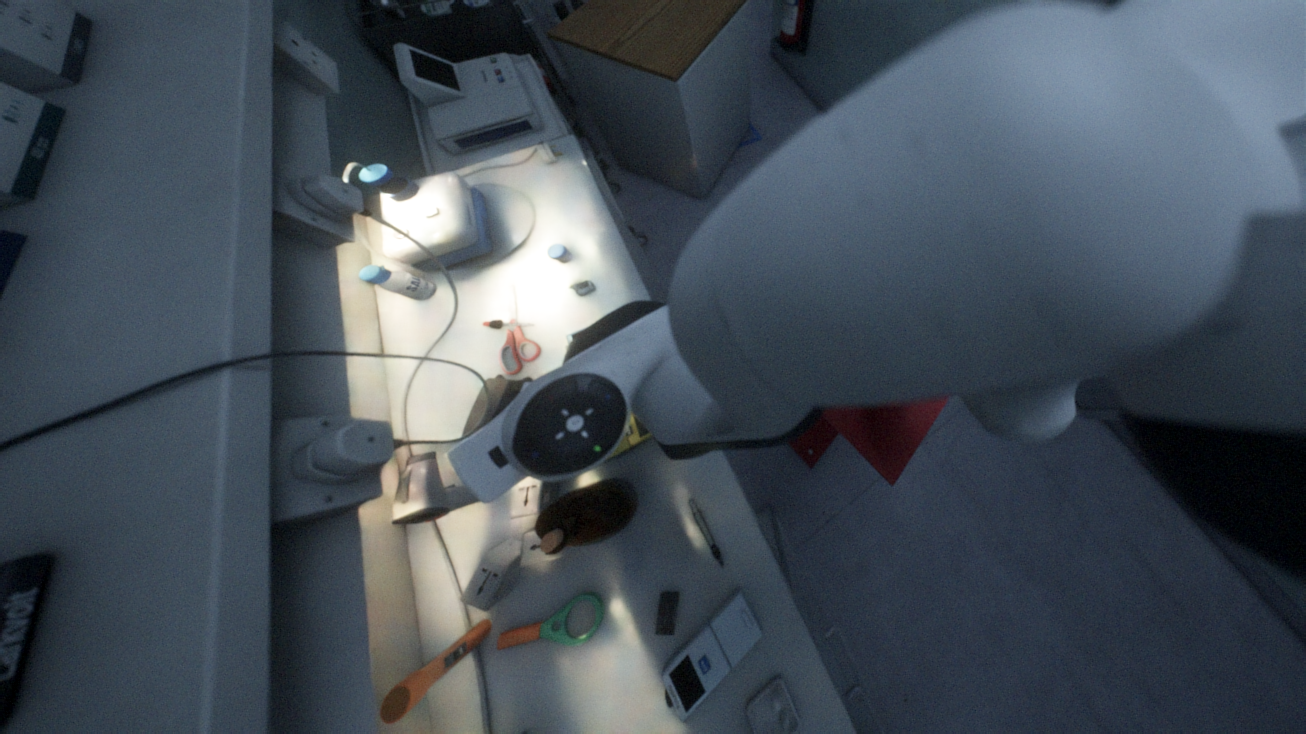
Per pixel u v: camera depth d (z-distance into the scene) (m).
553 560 0.510
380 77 1.099
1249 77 0.070
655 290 1.111
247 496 0.204
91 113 0.302
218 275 0.249
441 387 0.601
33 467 0.192
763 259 0.083
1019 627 1.202
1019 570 1.277
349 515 0.280
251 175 0.298
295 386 0.289
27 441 0.197
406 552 0.496
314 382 0.303
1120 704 1.136
